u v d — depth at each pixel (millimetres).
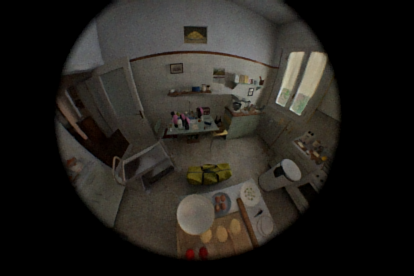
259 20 725
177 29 825
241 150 1640
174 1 533
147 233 365
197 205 380
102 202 335
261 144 1711
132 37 734
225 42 1017
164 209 695
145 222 481
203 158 1533
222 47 1068
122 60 711
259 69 1335
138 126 1395
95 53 571
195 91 1312
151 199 786
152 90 1336
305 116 757
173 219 592
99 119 1494
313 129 610
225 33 922
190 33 888
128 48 816
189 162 1452
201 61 1185
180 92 1332
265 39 944
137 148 1639
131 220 442
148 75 1167
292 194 488
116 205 479
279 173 581
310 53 442
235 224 236
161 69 1159
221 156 1554
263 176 914
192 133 1260
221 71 1318
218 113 1871
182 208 334
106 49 681
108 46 668
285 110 1171
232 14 710
